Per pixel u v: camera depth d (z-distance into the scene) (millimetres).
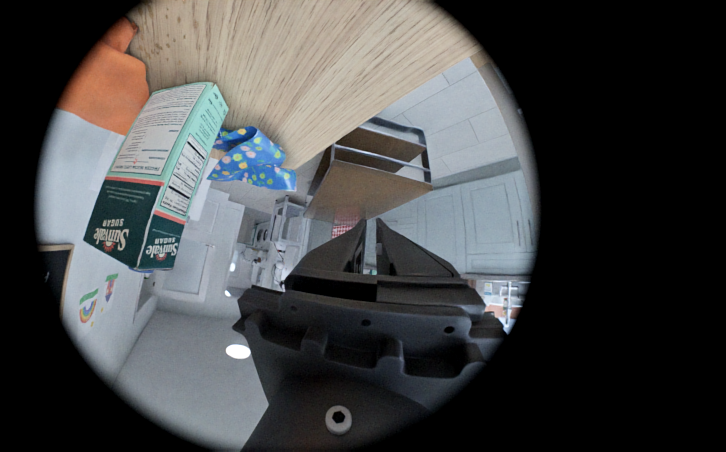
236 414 1063
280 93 149
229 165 214
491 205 890
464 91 601
